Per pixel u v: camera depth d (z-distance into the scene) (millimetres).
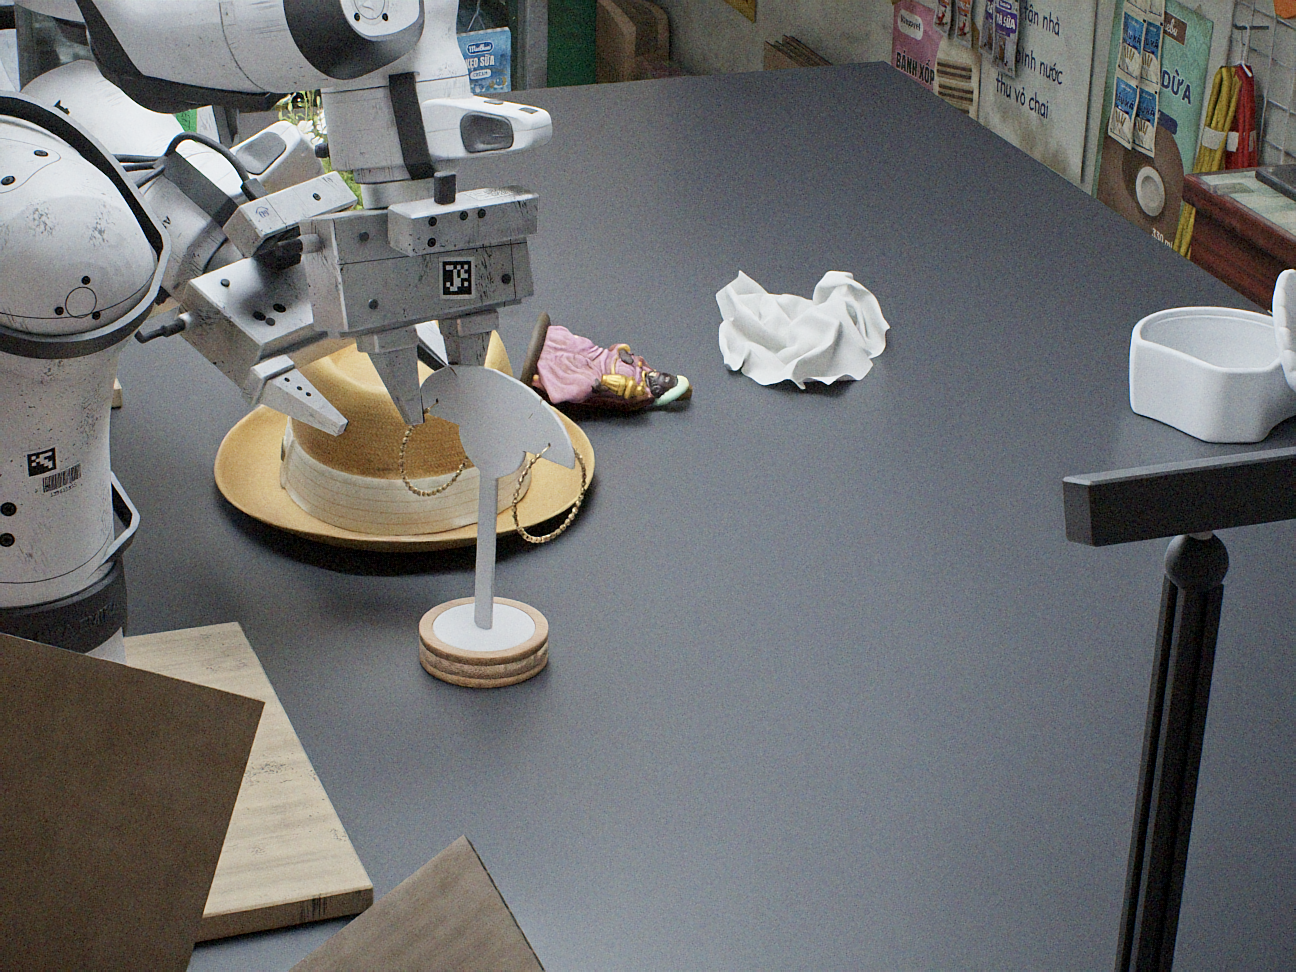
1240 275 2567
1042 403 2093
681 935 1438
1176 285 2333
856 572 1826
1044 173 2594
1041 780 1591
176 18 1526
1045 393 2111
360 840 1512
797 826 1538
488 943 559
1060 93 3855
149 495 1901
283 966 1402
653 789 1570
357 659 1698
